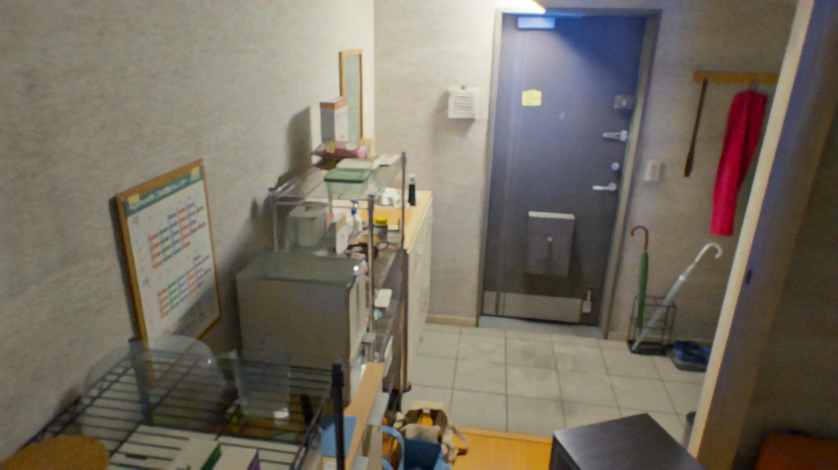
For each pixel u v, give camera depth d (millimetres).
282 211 1916
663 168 3116
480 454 2564
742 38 2828
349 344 1524
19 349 857
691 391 3044
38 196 873
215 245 1457
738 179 2971
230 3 1446
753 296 1947
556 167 3362
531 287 3666
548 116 3264
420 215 2920
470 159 3272
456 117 3163
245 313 1534
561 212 3455
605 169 3320
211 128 1394
